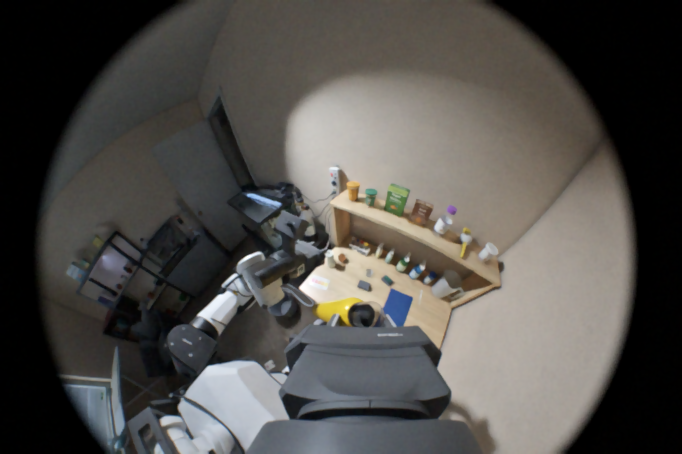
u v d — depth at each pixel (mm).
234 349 1106
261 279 214
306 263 378
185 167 836
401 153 381
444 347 452
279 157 755
